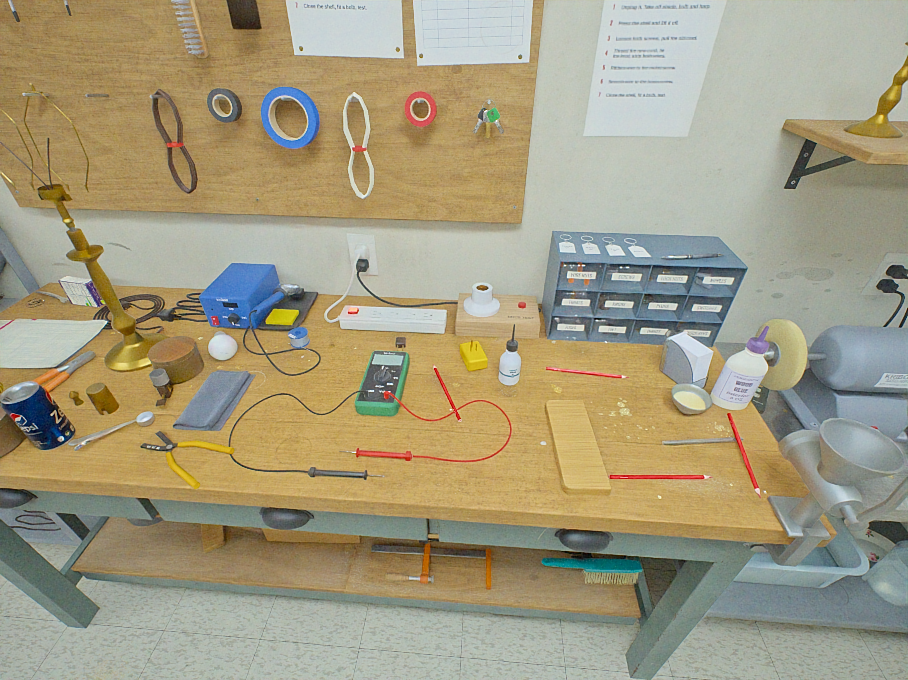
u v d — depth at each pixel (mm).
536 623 1369
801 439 661
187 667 1275
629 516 688
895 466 560
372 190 1013
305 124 938
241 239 1148
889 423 907
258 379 938
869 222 1002
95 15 848
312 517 815
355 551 1330
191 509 834
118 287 1242
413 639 1333
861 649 1317
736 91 870
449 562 1303
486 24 810
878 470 543
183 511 841
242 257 1180
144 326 1091
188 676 1258
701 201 1002
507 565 1297
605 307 1014
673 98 884
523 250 1107
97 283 881
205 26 846
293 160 986
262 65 878
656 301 1059
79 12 847
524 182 977
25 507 877
